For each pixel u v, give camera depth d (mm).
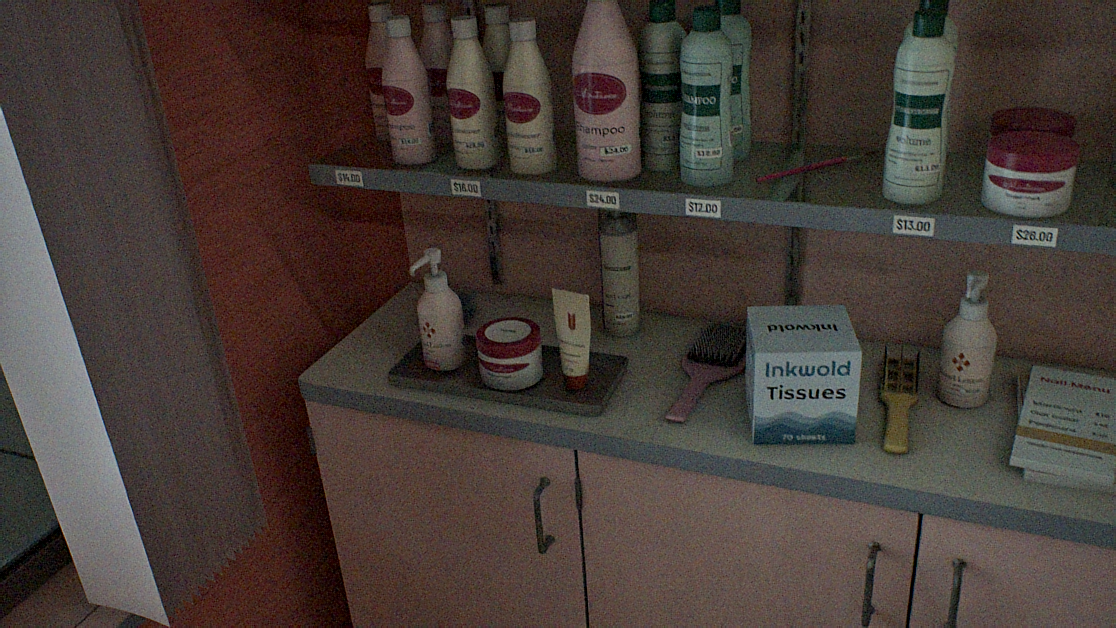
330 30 1505
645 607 1330
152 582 1161
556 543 1340
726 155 1146
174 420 1164
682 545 1257
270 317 1515
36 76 945
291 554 1639
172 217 1133
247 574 1539
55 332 1024
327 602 1756
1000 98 1177
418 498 1404
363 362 1415
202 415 1204
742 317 1438
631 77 1147
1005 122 1089
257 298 1481
